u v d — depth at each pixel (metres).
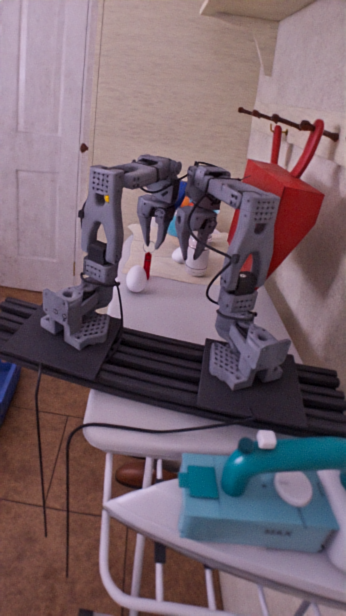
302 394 0.461
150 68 1.181
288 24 0.897
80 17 1.698
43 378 1.605
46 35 1.745
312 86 0.740
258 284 0.505
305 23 0.784
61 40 1.756
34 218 2.113
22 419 1.371
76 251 2.162
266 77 1.080
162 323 0.655
